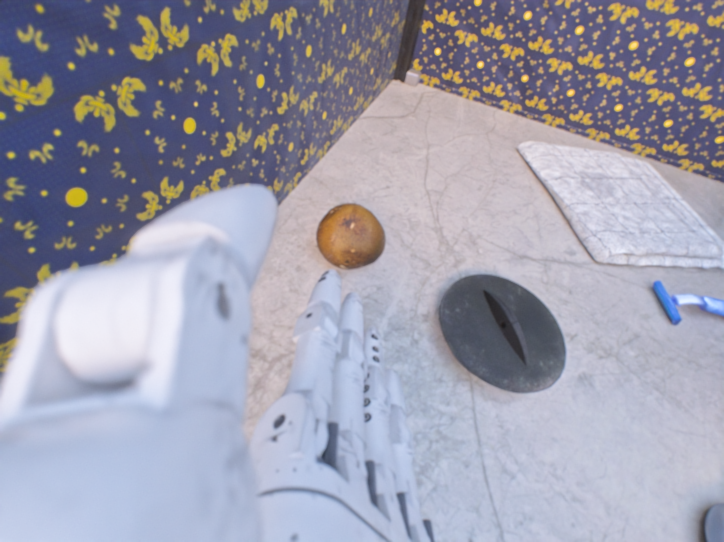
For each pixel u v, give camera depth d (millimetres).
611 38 393
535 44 426
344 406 100
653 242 321
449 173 379
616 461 209
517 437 210
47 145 115
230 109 195
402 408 143
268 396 205
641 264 322
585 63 420
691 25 359
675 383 250
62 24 105
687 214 380
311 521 55
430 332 248
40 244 126
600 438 217
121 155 142
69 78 113
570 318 274
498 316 238
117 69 127
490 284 263
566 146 426
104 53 120
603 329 272
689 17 356
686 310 298
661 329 280
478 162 402
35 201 118
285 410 77
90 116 124
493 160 409
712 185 447
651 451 216
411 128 430
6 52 96
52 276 135
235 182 229
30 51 101
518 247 319
